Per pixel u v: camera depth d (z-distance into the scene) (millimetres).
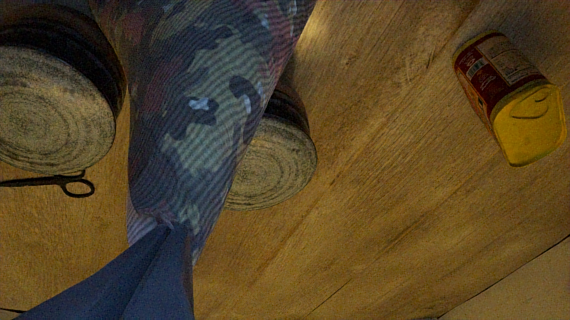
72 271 532
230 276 599
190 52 128
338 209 494
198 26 134
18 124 216
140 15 169
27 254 485
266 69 138
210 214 107
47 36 206
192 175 105
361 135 396
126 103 326
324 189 457
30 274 526
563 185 539
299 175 289
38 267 513
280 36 149
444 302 865
